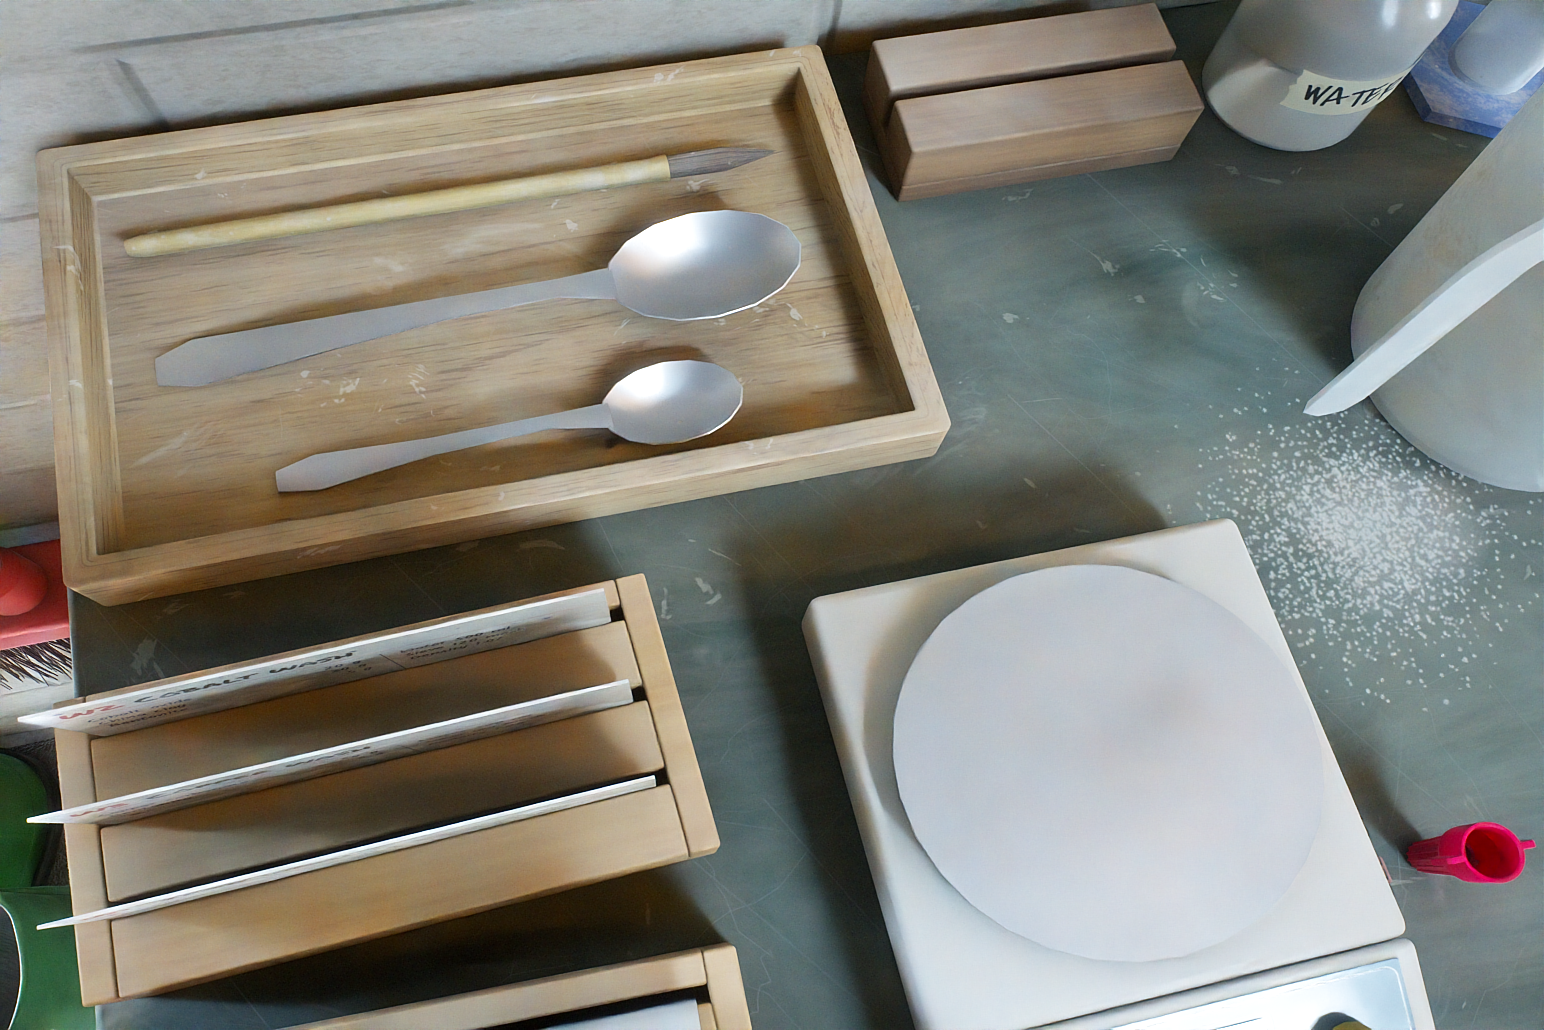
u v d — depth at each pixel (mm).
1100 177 445
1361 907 323
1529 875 362
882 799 327
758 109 441
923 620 346
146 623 367
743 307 393
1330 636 386
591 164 428
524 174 425
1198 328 424
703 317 392
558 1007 299
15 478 653
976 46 424
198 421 385
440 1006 297
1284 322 427
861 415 398
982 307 423
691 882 349
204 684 285
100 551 353
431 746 313
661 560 383
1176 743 327
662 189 426
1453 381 375
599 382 398
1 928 885
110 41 380
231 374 387
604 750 322
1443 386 380
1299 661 382
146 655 364
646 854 313
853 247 410
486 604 375
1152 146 437
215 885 264
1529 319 336
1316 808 323
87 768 313
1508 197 332
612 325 406
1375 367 337
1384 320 400
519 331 403
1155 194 444
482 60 424
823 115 418
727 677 371
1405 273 388
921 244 431
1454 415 384
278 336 390
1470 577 396
